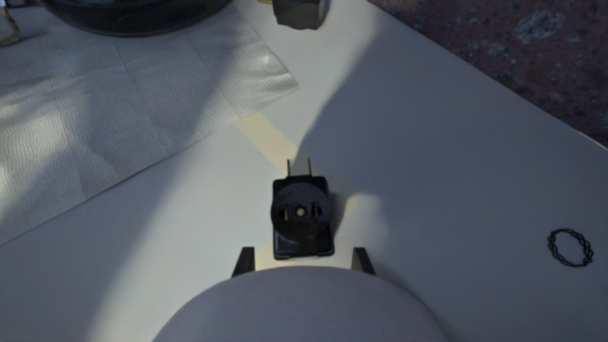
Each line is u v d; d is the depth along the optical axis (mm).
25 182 154
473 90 186
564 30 144
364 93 184
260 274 55
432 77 191
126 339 122
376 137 169
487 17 167
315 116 176
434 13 191
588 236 142
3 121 171
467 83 188
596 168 160
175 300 128
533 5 146
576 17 137
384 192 153
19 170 157
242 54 199
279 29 212
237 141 167
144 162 158
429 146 166
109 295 129
